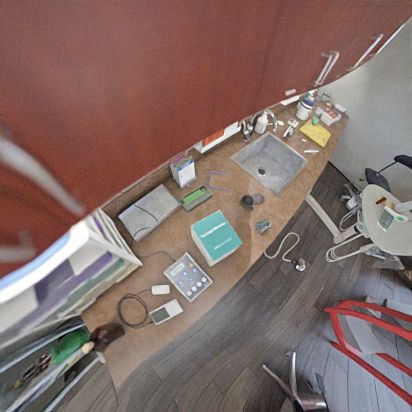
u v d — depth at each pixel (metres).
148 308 0.561
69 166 0.137
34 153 0.101
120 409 0.889
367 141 1.592
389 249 0.787
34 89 0.081
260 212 0.797
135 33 0.095
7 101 0.078
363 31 0.485
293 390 0.894
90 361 0.983
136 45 0.101
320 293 1.389
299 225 1.765
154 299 0.582
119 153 0.180
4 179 0.097
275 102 0.378
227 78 0.210
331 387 1.005
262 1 0.143
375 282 1.426
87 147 0.142
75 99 0.100
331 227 1.497
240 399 0.935
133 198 0.745
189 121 0.228
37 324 0.348
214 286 0.624
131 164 0.207
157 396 0.918
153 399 0.910
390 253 0.783
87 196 0.182
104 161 0.171
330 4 0.236
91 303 0.508
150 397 0.914
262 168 1.143
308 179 0.928
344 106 1.582
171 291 0.603
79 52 0.083
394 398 1.037
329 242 1.678
